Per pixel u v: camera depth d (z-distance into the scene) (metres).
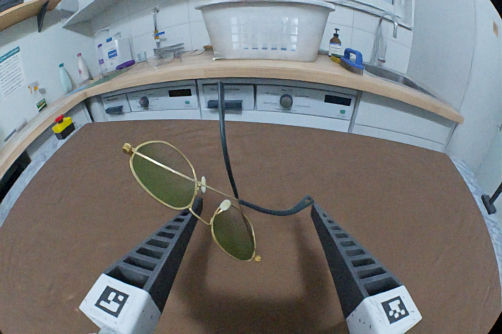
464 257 0.105
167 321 0.122
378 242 0.173
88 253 0.165
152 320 0.052
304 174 0.268
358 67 0.478
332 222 0.114
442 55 0.421
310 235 0.194
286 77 0.520
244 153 0.310
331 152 0.306
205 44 1.005
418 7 0.436
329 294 0.140
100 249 0.173
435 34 0.409
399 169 0.265
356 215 0.207
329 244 0.099
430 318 0.074
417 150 0.308
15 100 0.417
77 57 0.870
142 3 0.793
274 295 0.146
